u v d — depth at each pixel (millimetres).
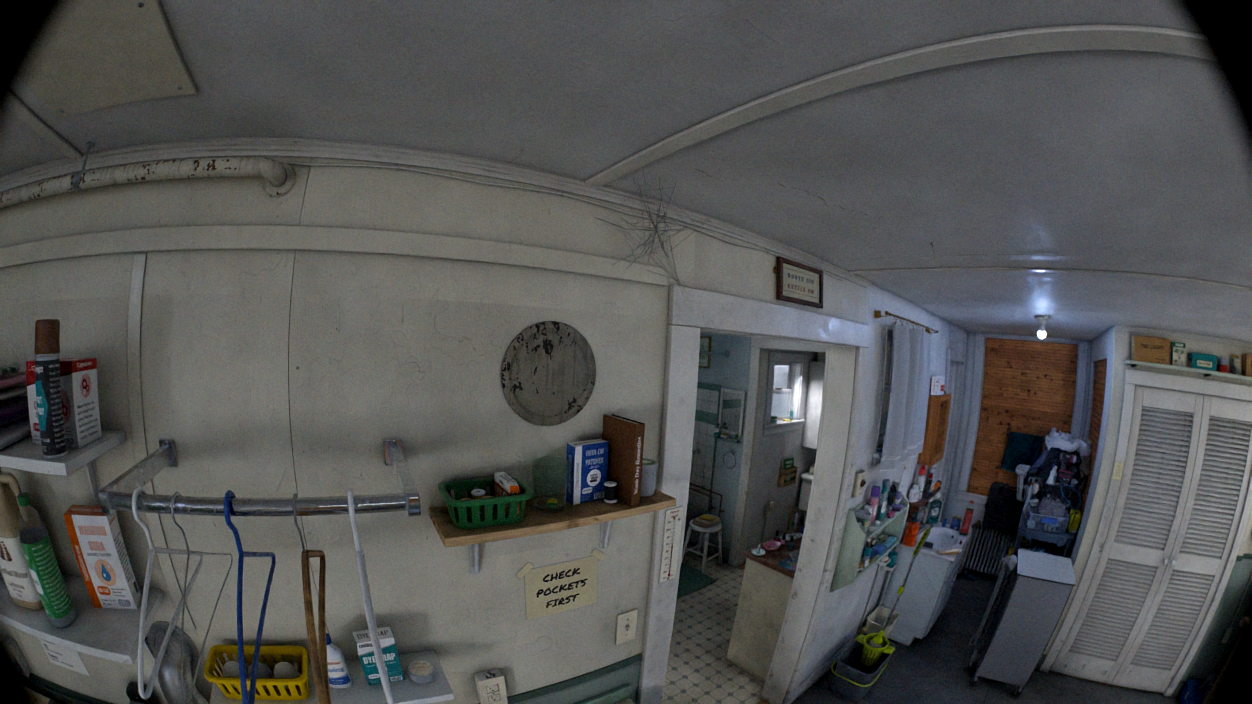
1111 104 182
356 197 659
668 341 1091
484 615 870
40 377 171
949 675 1760
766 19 331
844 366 1767
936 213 779
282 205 576
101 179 267
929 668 1900
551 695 988
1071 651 1230
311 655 324
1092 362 2095
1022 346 2808
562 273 920
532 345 883
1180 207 214
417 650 776
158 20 128
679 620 2894
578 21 366
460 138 665
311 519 652
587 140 693
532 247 861
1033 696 1200
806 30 334
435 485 798
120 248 361
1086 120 244
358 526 708
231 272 535
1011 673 1383
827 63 386
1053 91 241
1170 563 713
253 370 579
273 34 269
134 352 413
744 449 3736
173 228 436
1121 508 1191
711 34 375
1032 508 2046
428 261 756
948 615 2438
